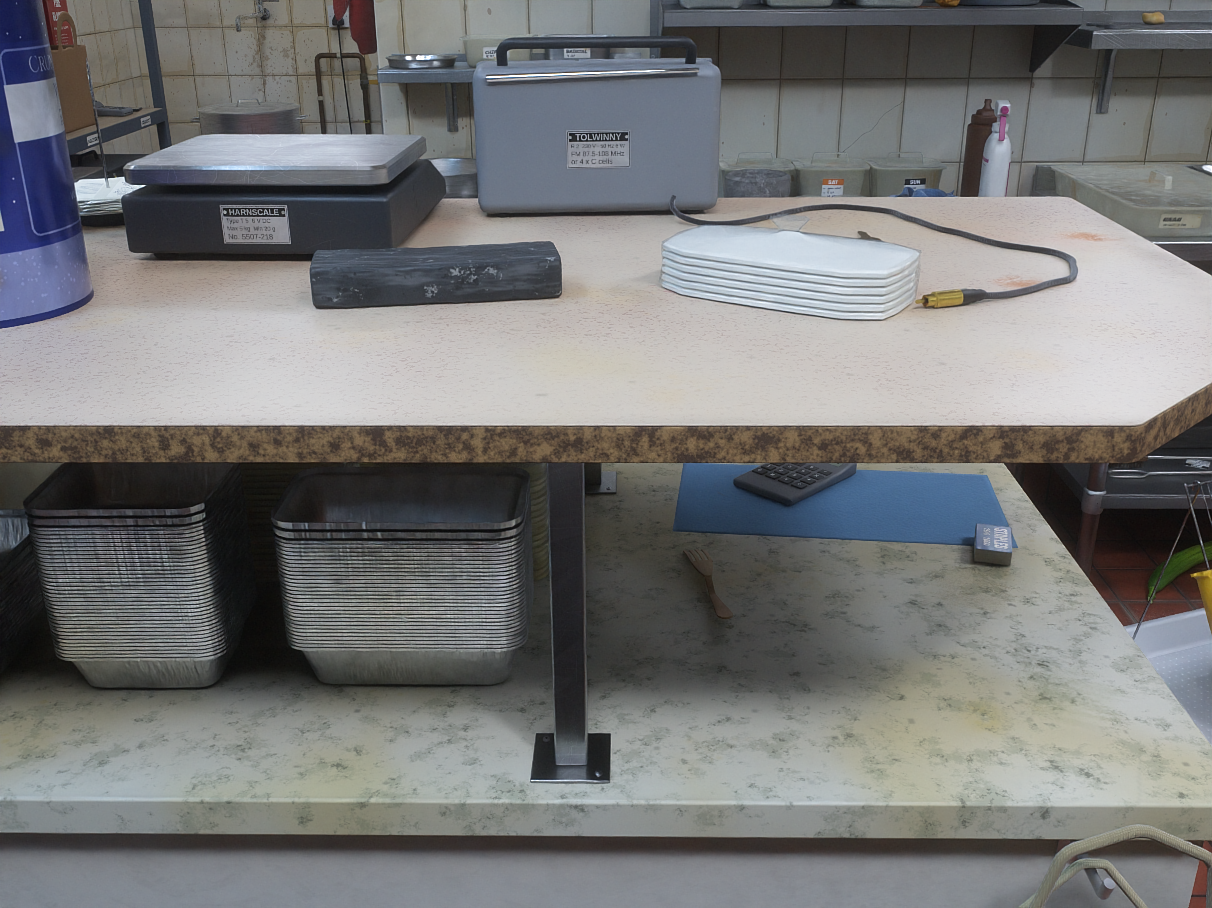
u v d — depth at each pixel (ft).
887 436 2.288
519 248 3.191
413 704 3.253
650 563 3.997
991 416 2.314
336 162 3.454
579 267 3.433
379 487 3.378
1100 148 9.798
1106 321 2.900
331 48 17.255
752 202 4.309
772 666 3.415
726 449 2.304
